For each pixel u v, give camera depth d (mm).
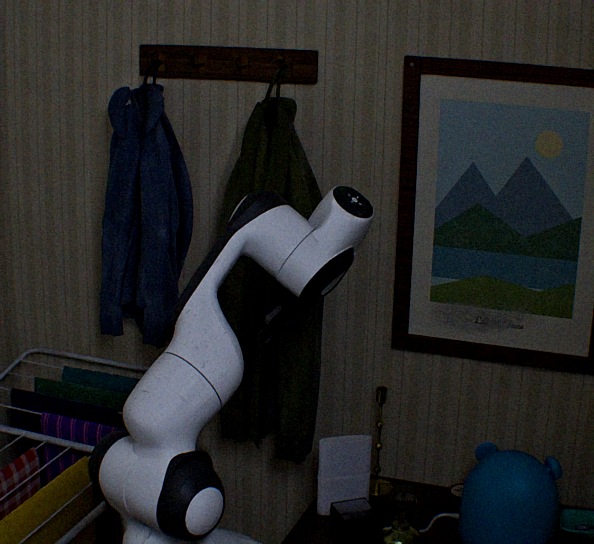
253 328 2170
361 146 2118
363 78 2080
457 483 2233
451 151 2043
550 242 2017
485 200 2043
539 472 1892
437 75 2013
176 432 1307
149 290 2192
